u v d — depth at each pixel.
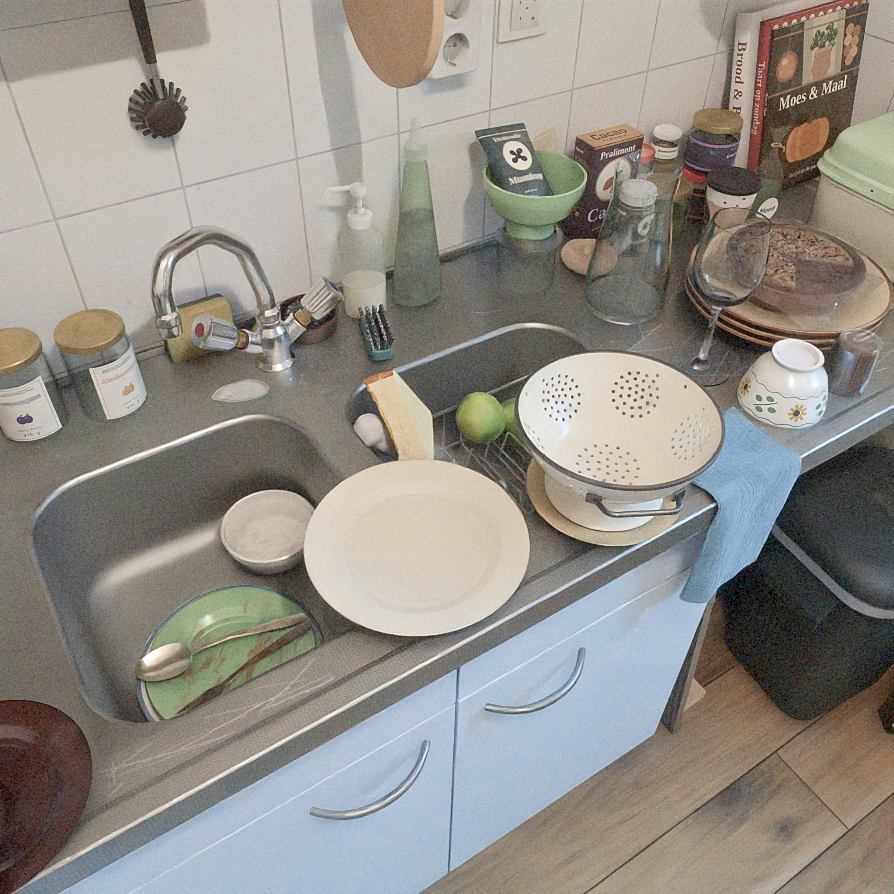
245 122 0.988
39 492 0.927
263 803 0.840
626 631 1.111
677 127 1.340
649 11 1.220
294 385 1.067
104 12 0.836
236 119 0.980
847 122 1.474
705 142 1.309
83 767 0.686
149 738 0.722
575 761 1.345
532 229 1.150
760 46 1.309
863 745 1.661
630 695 1.292
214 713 0.740
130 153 0.937
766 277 1.104
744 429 1.010
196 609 0.979
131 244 1.002
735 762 1.632
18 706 0.724
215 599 0.989
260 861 0.919
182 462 1.010
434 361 1.121
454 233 1.274
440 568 0.852
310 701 0.745
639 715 1.386
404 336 1.145
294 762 0.823
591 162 1.226
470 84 1.128
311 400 1.046
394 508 0.910
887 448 1.591
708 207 1.282
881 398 1.059
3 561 0.858
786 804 1.574
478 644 0.809
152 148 0.947
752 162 1.410
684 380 0.898
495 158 1.131
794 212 1.414
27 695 0.750
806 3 1.329
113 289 1.025
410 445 1.031
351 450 0.983
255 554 1.060
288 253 1.132
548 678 1.060
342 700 0.746
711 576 1.016
